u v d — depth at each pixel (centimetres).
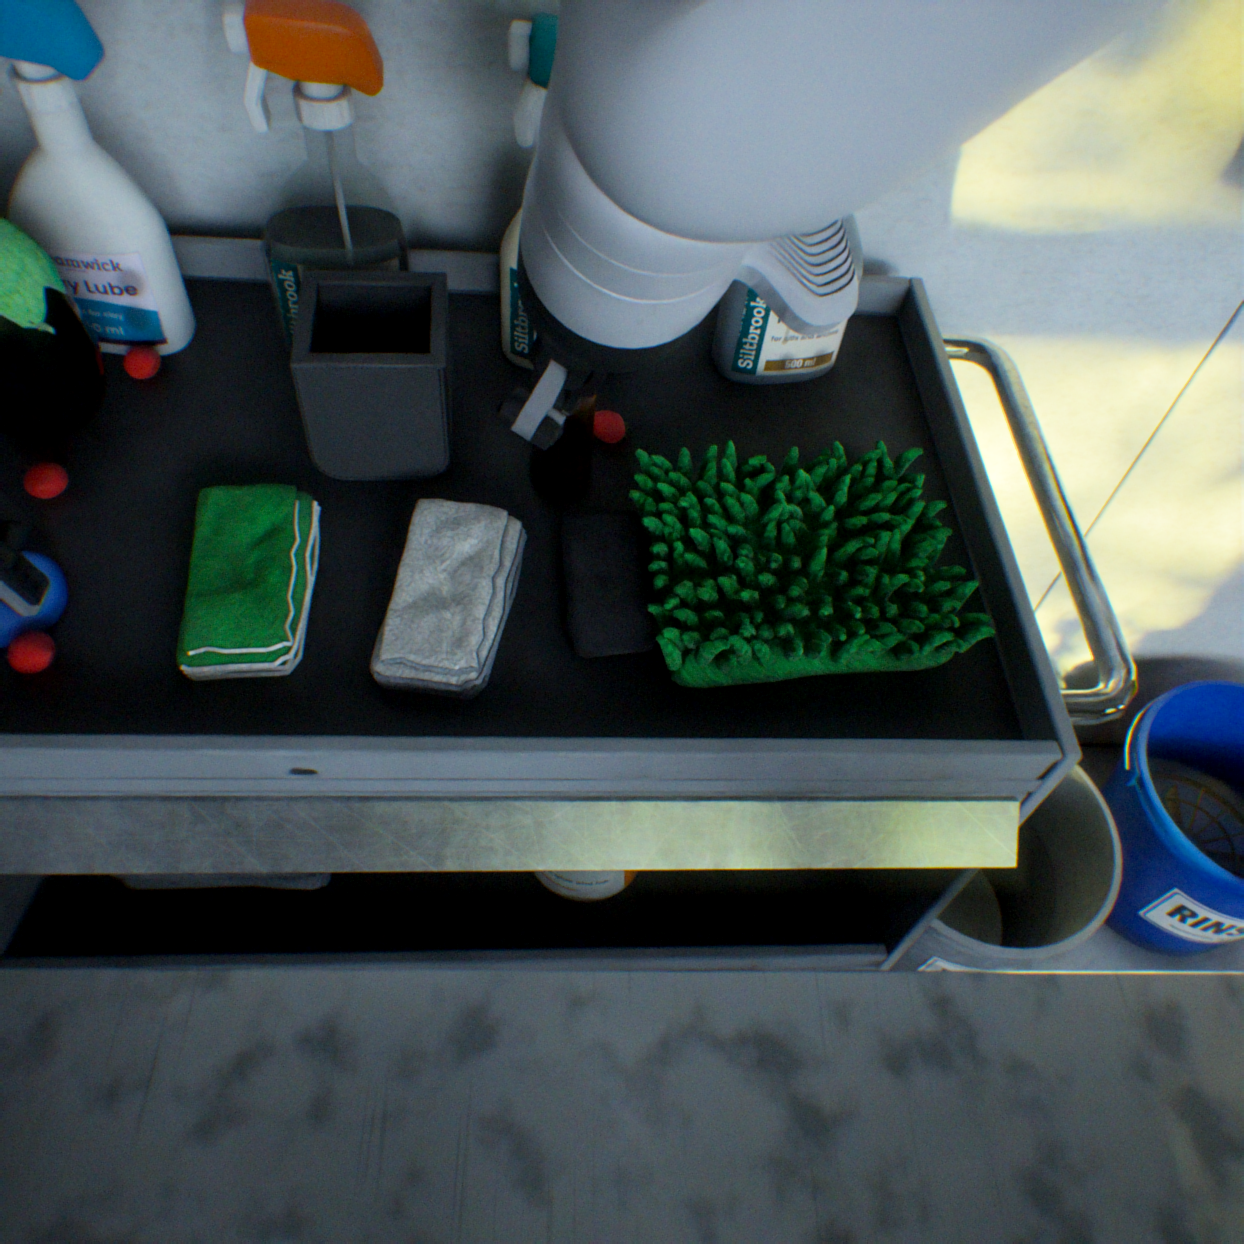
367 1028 51.8
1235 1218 50.6
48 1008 50.9
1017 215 85.0
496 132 77.2
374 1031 51.8
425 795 57.9
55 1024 50.5
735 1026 53.7
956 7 14.8
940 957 118.3
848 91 16.4
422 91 74.5
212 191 79.9
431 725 58.5
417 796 58.0
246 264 79.2
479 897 88.0
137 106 74.4
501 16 70.6
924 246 87.0
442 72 73.5
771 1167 49.9
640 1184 48.9
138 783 55.2
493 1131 49.6
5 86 72.8
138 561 63.2
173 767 53.9
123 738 52.9
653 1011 53.7
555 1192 48.3
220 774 54.8
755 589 63.6
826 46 15.6
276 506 64.4
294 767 54.6
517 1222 47.5
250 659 58.2
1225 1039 55.8
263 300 79.0
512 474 70.7
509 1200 48.0
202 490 64.7
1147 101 77.7
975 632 61.4
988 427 104.4
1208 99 77.8
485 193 81.1
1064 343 96.1
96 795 56.0
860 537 65.1
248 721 57.5
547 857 58.6
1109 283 90.9
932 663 63.0
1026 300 92.0
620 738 55.9
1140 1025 55.8
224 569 61.3
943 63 15.9
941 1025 54.7
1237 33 74.0
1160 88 77.0
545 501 69.5
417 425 65.5
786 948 85.0
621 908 88.6
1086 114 78.3
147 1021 51.0
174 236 77.9
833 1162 50.3
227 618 59.1
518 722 59.1
